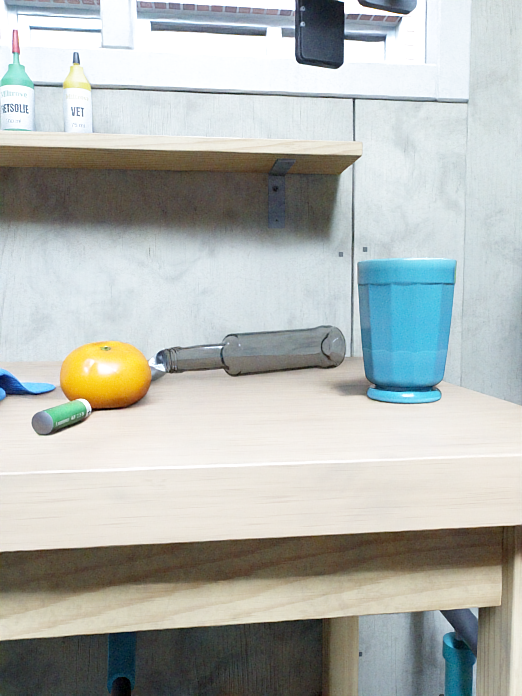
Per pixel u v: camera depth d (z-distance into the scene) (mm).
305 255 844
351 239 851
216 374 656
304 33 358
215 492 295
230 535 298
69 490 286
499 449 323
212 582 343
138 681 867
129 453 316
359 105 835
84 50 779
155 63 791
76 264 806
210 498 295
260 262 837
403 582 358
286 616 350
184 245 822
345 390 536
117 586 336
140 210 811
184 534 295
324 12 361
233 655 881
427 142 852
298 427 380
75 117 730
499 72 856
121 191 806
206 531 296
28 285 801
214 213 823
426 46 876
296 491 300
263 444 335
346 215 846
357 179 844
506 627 363
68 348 815
